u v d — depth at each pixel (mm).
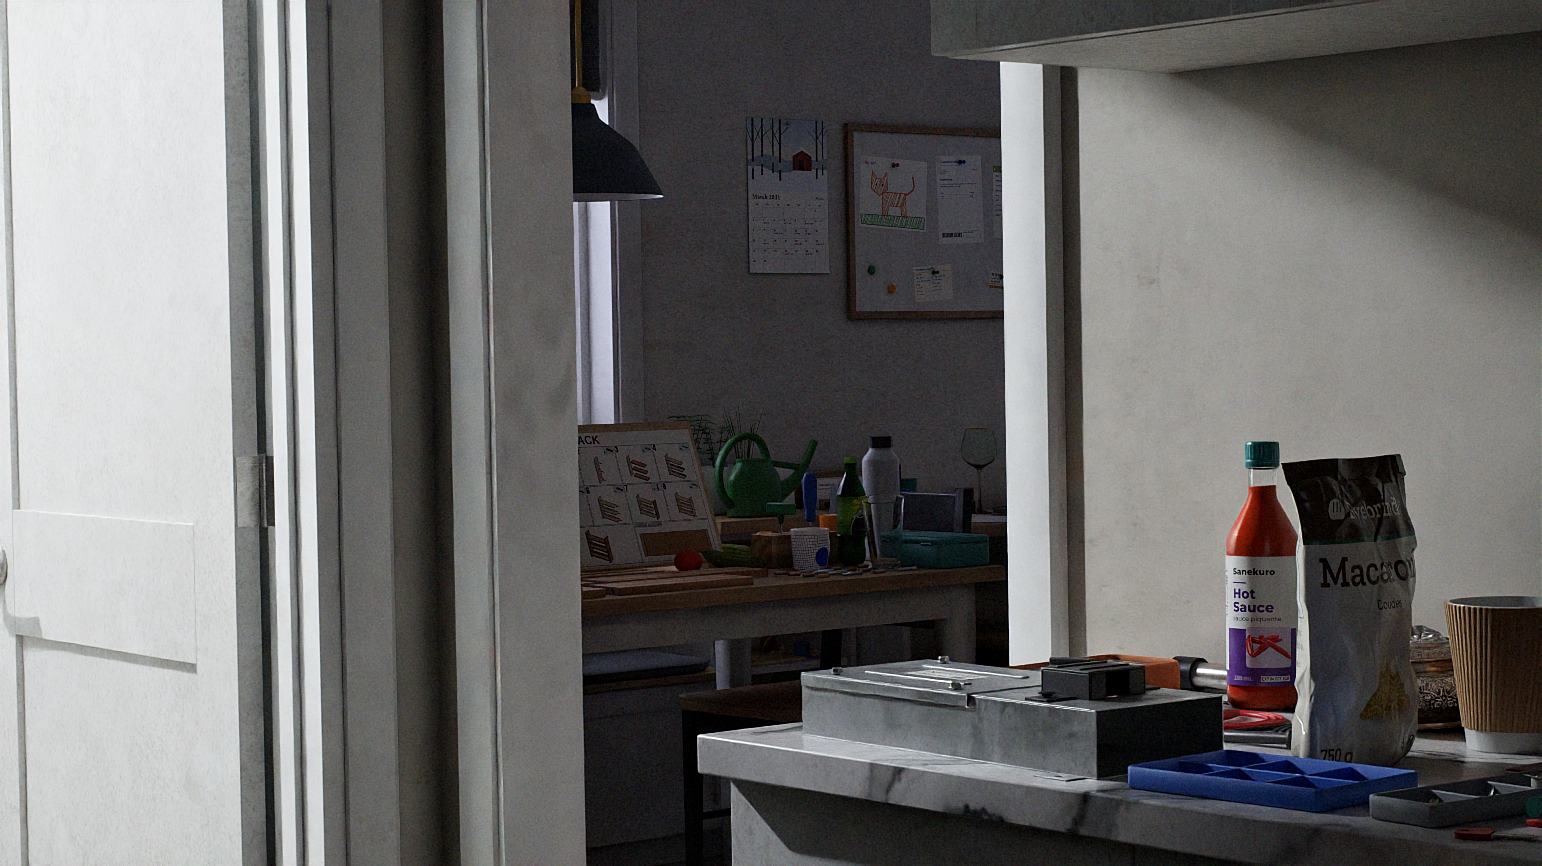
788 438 7622
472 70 3558
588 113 5915
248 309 3649
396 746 3628
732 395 7501
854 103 7755
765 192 7560
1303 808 1918
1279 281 2596
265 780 4031
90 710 4026
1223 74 2639
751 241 7531
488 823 3584
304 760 3610
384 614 3612
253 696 3660
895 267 7845
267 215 3637
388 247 3628
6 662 4226
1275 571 2438
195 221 3700
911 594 6010
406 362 3647
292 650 3605
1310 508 2060
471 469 3584
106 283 3942
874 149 7792
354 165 3580
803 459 7288
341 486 3582
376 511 3603
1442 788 1923
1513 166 2399
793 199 7620
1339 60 2536
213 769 3708
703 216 7435
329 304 3576
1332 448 2556
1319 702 2067
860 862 2246
